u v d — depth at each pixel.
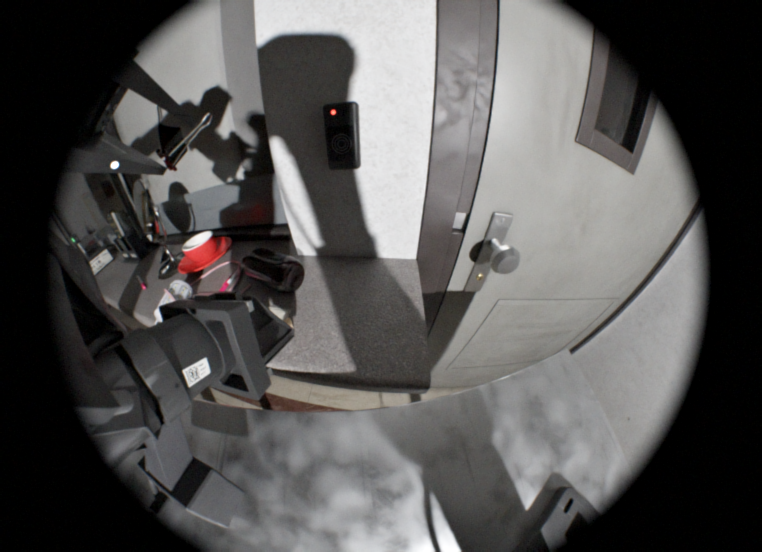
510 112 0.169
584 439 0.082
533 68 0.116
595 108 0.114
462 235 0.313
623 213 0.207
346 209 0.299
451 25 0.100
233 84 0.252
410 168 0.246
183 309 0.092
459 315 0.475
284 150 0.234
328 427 0.130
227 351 0.100
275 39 0.117
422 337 0.228
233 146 0.348
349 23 0.111
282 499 0.076
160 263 0.366
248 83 0.294
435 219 0.291
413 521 0.068
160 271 0.321
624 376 0.355
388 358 0.207
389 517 0.071
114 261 0.413
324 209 0.301
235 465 0.089
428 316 0.481
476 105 0.172
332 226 0.323
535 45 0.092
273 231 0.414
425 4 0.086
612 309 0.427
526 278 0.368
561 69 0.101
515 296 0.411
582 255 0.301
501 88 0.150
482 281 0.377
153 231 0.262
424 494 0.085
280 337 0.178
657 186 0.133
